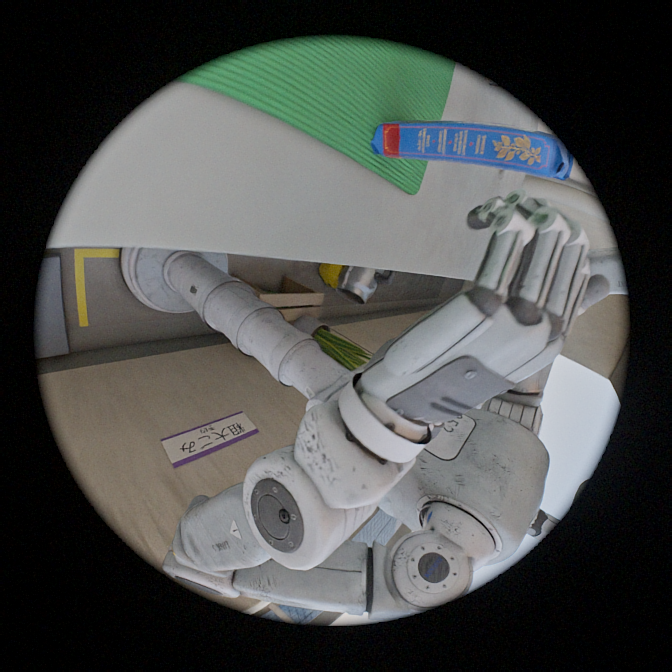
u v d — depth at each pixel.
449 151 0.131
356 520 0.119
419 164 0.207
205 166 0.105
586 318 3.059
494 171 0.351
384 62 0.134
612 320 2.818
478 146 0.119
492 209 0.078
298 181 0.141
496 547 0.228
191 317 1.166
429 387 0.088
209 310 0.661
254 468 0.125
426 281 2.969
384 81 0.142
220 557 0.146
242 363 1.112
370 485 0.095
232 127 0.104
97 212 0.084
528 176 0.842
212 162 0.106
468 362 0.079
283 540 0.108
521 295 0.071
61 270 0.722
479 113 0.249
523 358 0.078
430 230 0.282
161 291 0.883
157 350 1.026
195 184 0.105
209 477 0.612
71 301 0.787
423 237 0.277
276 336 0.528
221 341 1.231
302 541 0.104
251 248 0.140
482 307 0.070
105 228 0.088
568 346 3.250
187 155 0.098
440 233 0.304
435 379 0.086
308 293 1.232
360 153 0.158
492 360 0.076
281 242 0.152
